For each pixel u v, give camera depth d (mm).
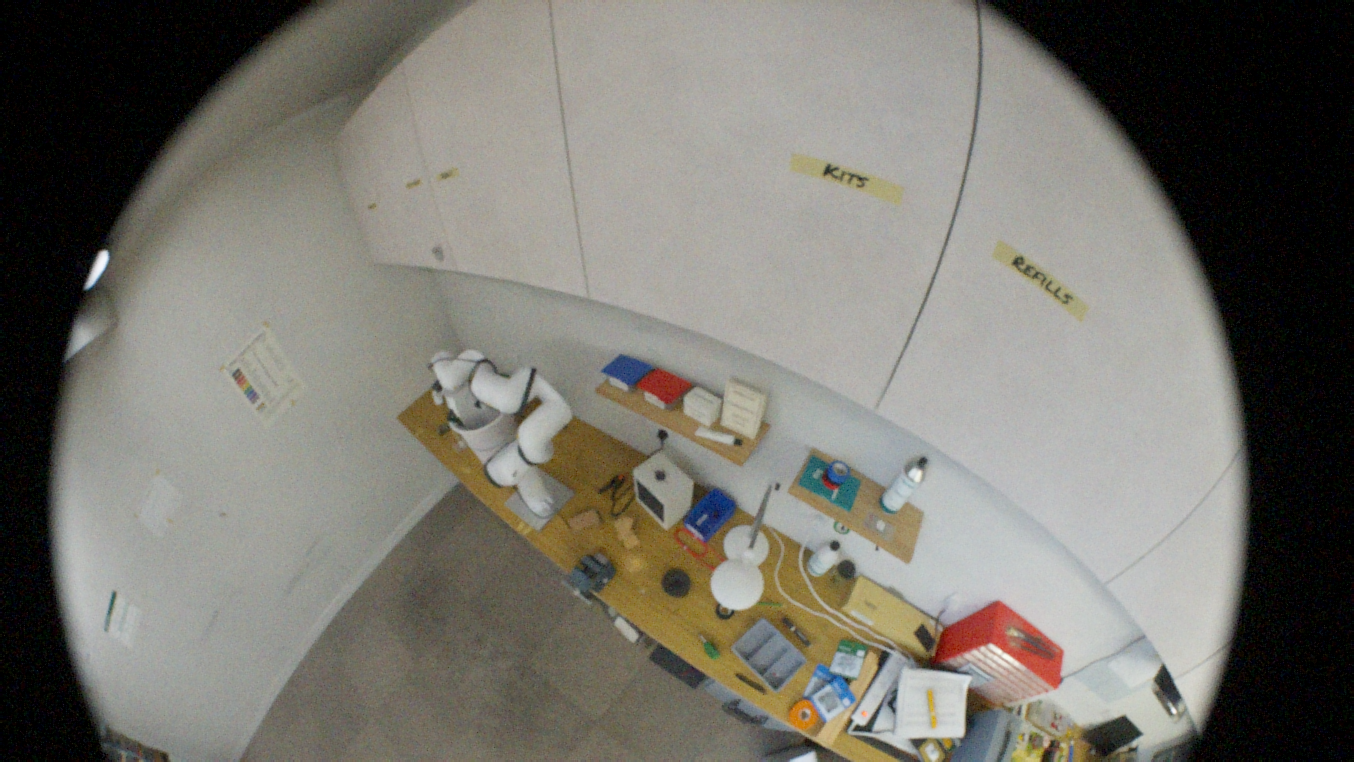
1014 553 637
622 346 1119
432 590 1995
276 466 1224
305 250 861
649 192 406
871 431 766
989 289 232
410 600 1957
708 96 248
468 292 1433
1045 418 261
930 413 391
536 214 545
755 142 276
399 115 423
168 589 664
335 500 1639
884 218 263
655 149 344
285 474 1289
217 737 901
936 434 403
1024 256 174
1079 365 188
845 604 1096
